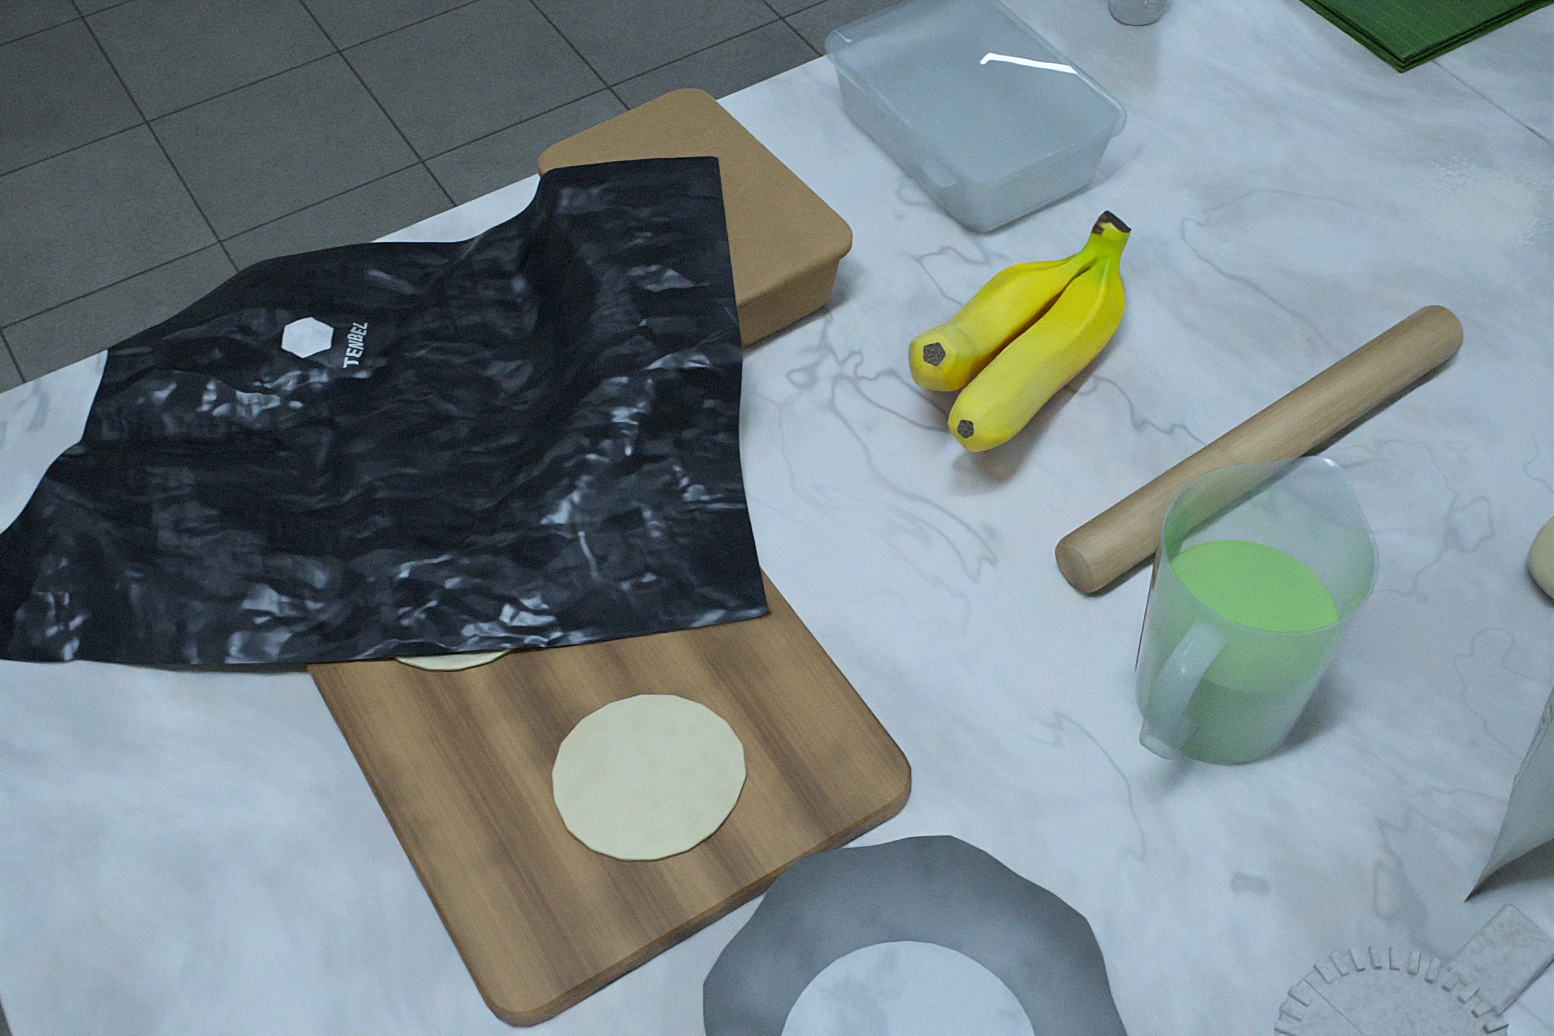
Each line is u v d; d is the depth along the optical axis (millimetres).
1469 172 1038
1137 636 832
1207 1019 712
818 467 903
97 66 2491
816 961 725
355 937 743
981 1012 714
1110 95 1091
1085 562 826
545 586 824
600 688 804
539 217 971
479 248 988
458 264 987
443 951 738
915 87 1101
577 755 778
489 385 931
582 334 910
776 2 2555
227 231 2264
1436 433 909
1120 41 1126
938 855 721
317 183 2320
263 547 849
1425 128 1064
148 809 784
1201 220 1016
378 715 797
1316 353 947
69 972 736
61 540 853
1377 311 966
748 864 745
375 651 812
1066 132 1069
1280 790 778
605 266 921
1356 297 973
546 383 917
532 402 913
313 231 2260
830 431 919
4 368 2115
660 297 903
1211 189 1033
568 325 922
